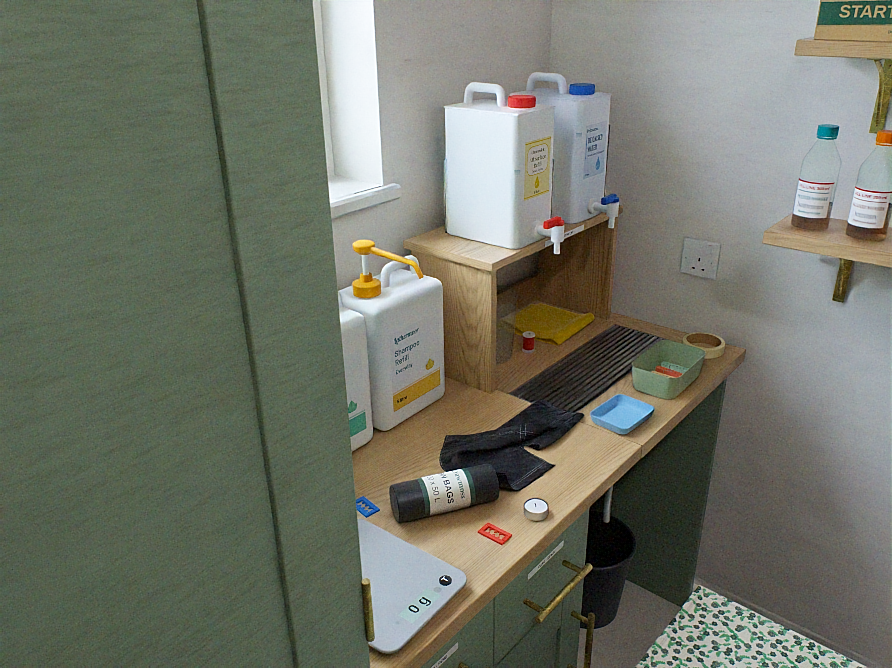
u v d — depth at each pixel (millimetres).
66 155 412
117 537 502
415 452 1331
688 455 1848
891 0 1176
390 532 1137
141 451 499
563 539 1204
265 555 615
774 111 1496
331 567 675
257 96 486
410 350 1368
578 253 1825
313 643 684
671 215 1716
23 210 402
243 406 555
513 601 1123
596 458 1304
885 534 1640
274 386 564
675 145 1654
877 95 1368
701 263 1699
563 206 1593
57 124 404
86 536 484
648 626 1970
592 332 1774
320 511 643
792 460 1725
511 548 1100
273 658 658
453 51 1521
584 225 1613
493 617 1091
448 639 981
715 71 1545
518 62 1694
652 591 2077
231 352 534
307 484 621
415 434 1384
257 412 567
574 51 1735
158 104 444
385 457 1318
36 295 420
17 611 461
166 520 529
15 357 420
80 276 436
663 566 2021
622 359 1657
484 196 1448
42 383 435
